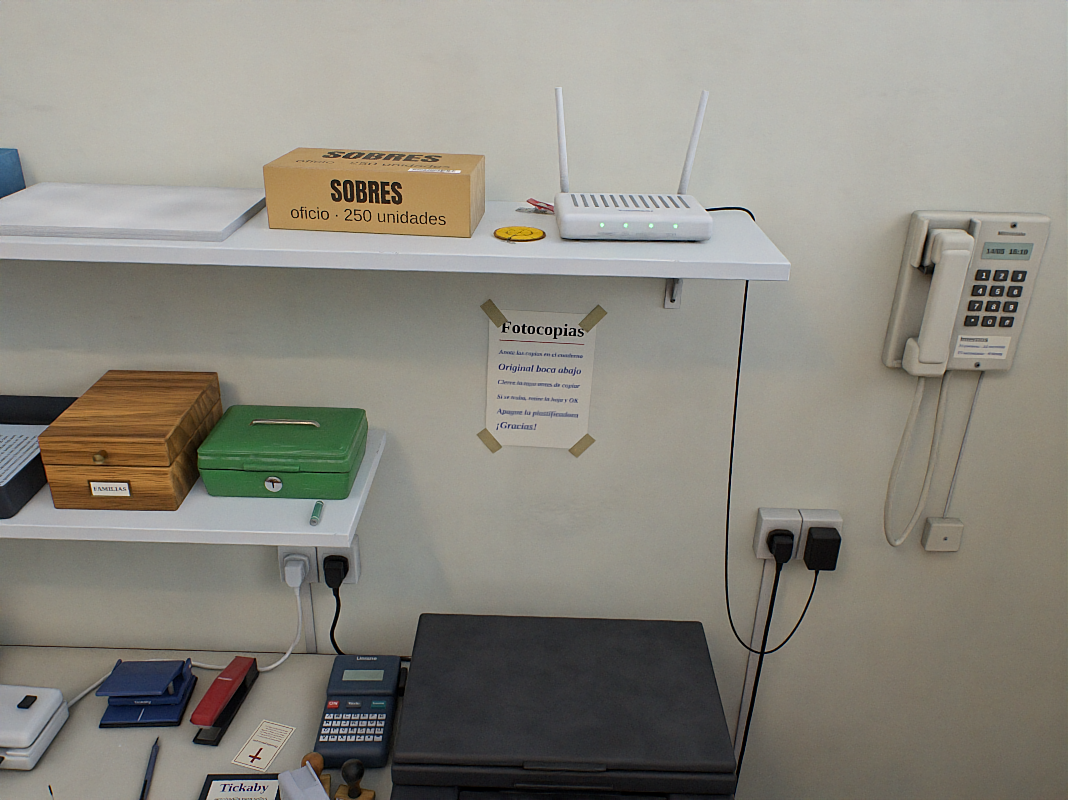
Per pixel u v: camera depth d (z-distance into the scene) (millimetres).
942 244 1094
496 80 1092
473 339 1238
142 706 1333
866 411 1277
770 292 1203
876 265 1184
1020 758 1559
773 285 1198
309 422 1142
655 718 1141
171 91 1104
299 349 1249
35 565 1415
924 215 1125
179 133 1125
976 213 1132
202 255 933
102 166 1144
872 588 1409
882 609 1426
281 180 976
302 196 981
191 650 1464
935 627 1440
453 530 1374
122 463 1062
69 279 1210
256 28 1071
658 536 1373
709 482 1331
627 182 1143
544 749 1090
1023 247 1138
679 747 1098
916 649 1460
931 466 1280
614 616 1441
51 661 1432
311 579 1379
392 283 1205
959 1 1047
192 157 1138
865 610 1427
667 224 972
